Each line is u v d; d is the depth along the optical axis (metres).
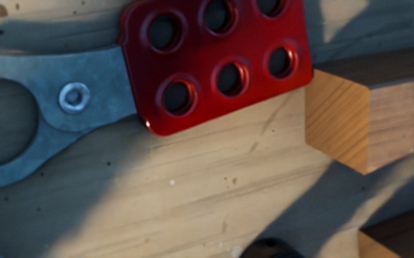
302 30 0.218
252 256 0.233
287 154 0.236
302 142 0.237
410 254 0.238
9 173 0.193
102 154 0.207
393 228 0.255
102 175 0.209
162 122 0.205
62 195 0.205
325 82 0.219
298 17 0.216
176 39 0.203
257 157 0.231
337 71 0.219
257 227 0.238
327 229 0.252
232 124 0.224
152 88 0.201
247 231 0.237
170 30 0.206
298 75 0.221
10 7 0.185
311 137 0.233
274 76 0.222
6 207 0.199
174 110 0.212
